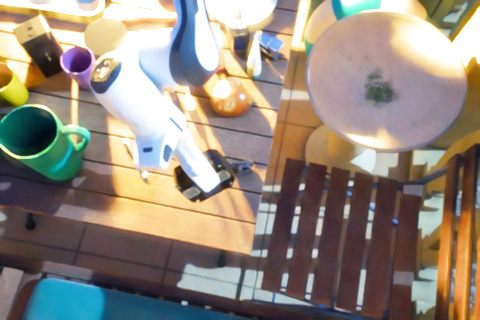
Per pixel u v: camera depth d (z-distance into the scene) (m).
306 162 1.946
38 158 1.015
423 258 1.748
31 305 1.471
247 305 1.507
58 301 1.466
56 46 1.190
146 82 0.814
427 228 1.811
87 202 1.171
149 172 1.205
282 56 1.296
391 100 1.408
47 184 1.186
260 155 1.207
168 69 0.813
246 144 1.217
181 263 1.849
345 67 1.433
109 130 1.230
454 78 1.375
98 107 1.250
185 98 1.257
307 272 1.379
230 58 1.294
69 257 1.859
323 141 1.917
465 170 1.191
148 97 0.814
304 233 1.414
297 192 1.453
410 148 1.293
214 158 0.995
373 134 1.353
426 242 1.747
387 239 1.408
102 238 1.881
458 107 1.332
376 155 1.985
